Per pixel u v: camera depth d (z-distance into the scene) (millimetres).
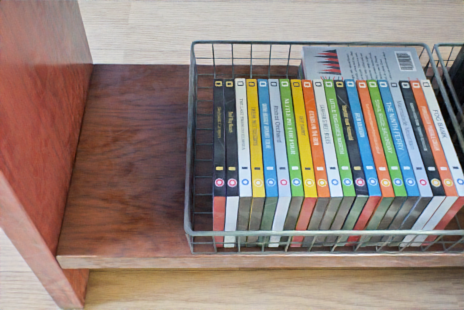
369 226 640
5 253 893
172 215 717
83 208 719
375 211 609
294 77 889
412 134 638
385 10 1334
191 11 1307
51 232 661
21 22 554
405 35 1276
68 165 739
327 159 610
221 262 697
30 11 581
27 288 856
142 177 754
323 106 661
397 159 617
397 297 867
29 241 626
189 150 694
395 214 619
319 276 885
